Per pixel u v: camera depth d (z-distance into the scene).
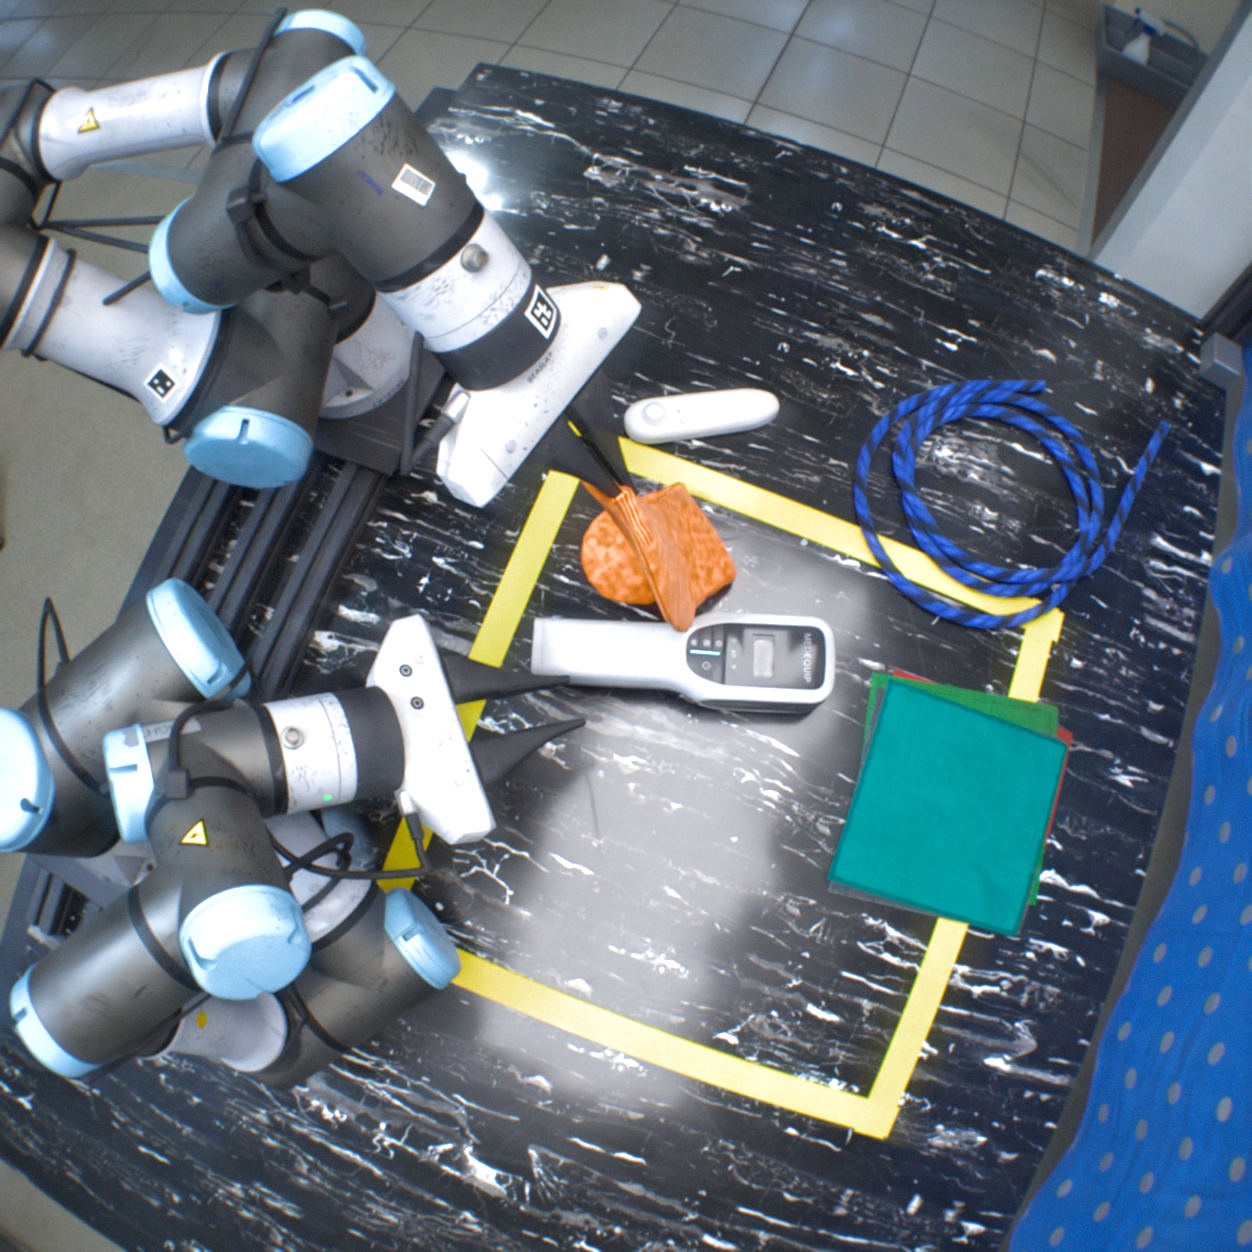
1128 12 1.912
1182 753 1.024
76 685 0.495
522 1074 0.659
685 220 0.838
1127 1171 0.533
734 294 0.817
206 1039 0.469
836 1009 0.670
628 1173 0.639
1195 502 0.770
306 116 0.307
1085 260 0.836
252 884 0.393
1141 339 0.813
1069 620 0.742
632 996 0.674
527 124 0.873
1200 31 1.822
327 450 0.741
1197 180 0.768
